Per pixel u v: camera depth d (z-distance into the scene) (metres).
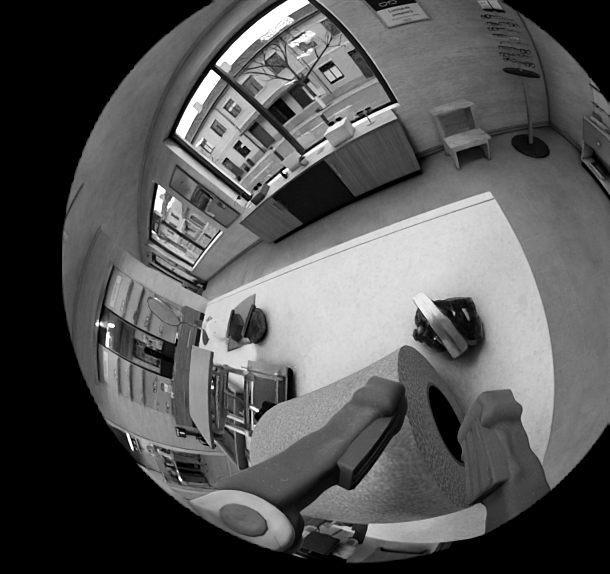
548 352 0.113
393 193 1.656
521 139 1.049
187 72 0.472
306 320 0.330
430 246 0.265
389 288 0.271
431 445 0.056
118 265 0.838
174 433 0.709
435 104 1.178
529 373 0.118
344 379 0.128
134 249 2.256
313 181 1.607
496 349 0.157
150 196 1.629
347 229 1.763
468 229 0.241
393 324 0.243
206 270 3.783
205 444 0.941
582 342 0.380
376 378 0.060
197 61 0.429
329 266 0.361
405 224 0.309
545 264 0.711
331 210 2.018
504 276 0.186
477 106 1.085
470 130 1.158
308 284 0.371
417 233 0.287
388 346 0.231
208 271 3.827
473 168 1.282
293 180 1.582
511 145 1.129
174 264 3.522
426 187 1.473
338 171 1.527
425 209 1.378
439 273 0.239
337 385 0.120
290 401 0.138
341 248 0.366
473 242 0.229
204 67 0.573
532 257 0.780
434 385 0.129
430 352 0.199
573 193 0.645
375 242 0.326
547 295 0.647
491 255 0.207
